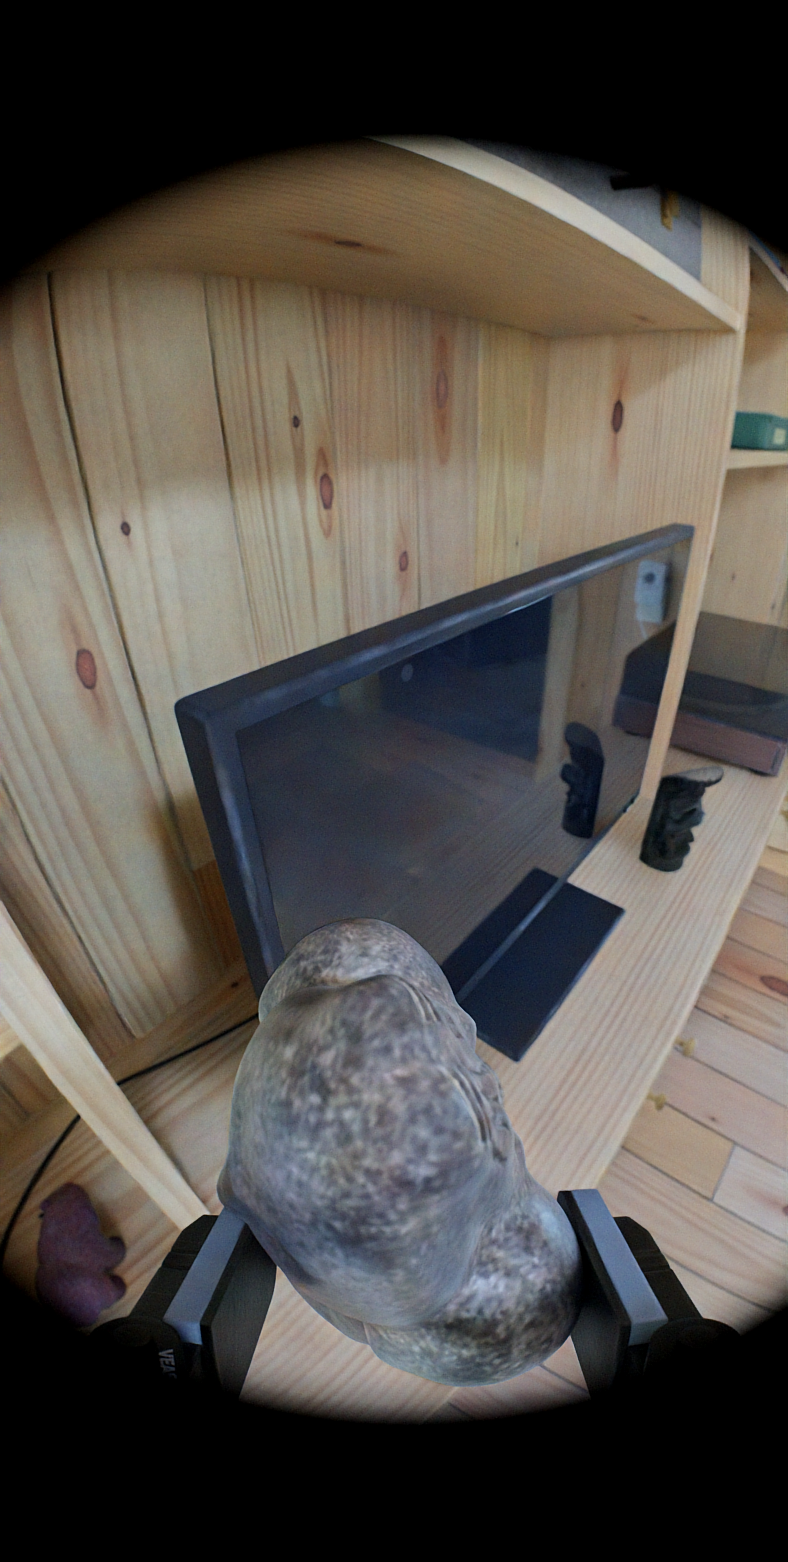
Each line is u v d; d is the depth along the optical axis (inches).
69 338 12.52
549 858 23.50
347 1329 3.41
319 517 20.83
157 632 17.56
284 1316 14.34
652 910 27.96
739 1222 34.31
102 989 20.29
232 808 9.55
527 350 26.59
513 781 18.02
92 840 18.16
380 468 22.24
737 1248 32.83
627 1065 21.06
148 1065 21.45
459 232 12.20
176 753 19.60
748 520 50.18
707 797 36.16
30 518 13.60
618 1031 22.35
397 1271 2.30
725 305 20.13
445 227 11.83
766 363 43.09
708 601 55.95
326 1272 2.34
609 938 26.54
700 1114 41.41
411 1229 2.28
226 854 10.41
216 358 15.70
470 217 11.12
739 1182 36.69
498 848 18.93
